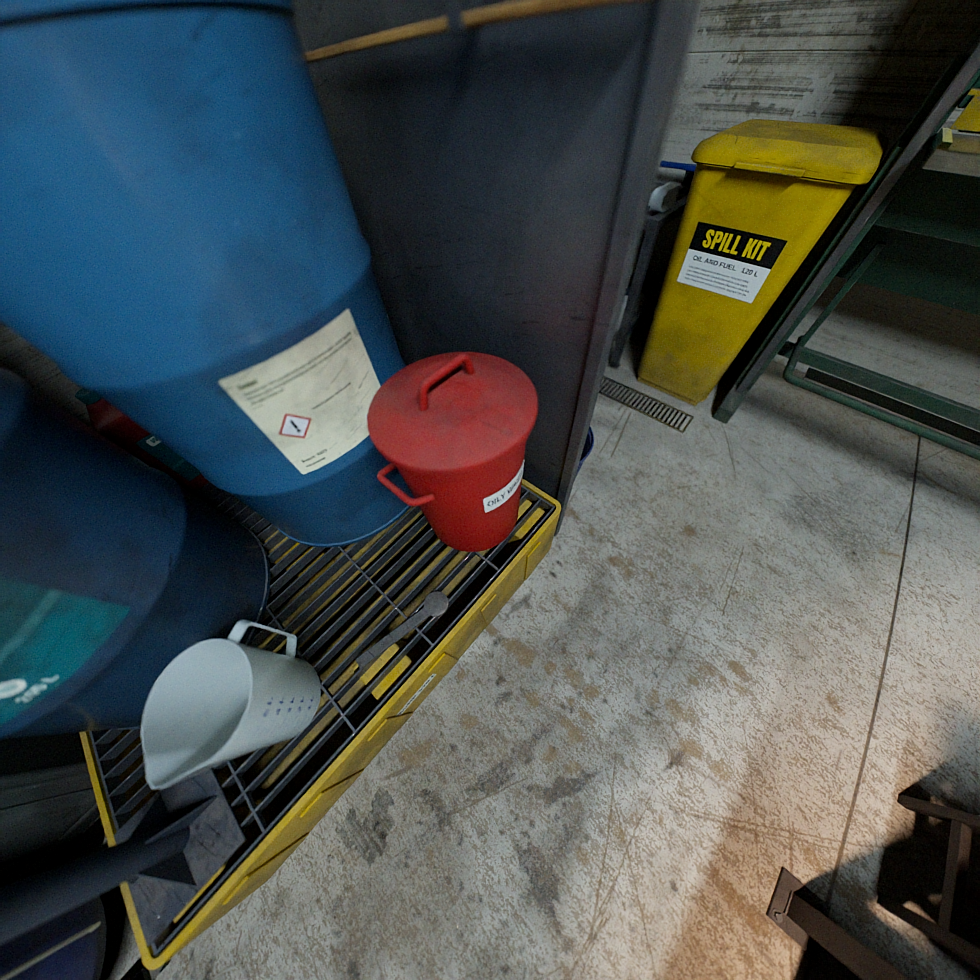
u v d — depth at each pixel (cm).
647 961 61.0
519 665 96.3
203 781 60.7
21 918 33.7
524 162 40.8
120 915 69.2
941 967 55.5
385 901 69.3
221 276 35.2
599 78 30.2
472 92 38.4
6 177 22.8
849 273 103.2
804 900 62.9
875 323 126.5
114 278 30.4
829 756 76.7
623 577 108.3
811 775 75.1
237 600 72.6
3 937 32.2
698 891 66.1
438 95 41.2
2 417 37.1
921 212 74.7
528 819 76.2
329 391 54.8
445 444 49.9
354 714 90.9
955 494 113.6
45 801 63.9
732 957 60.0
